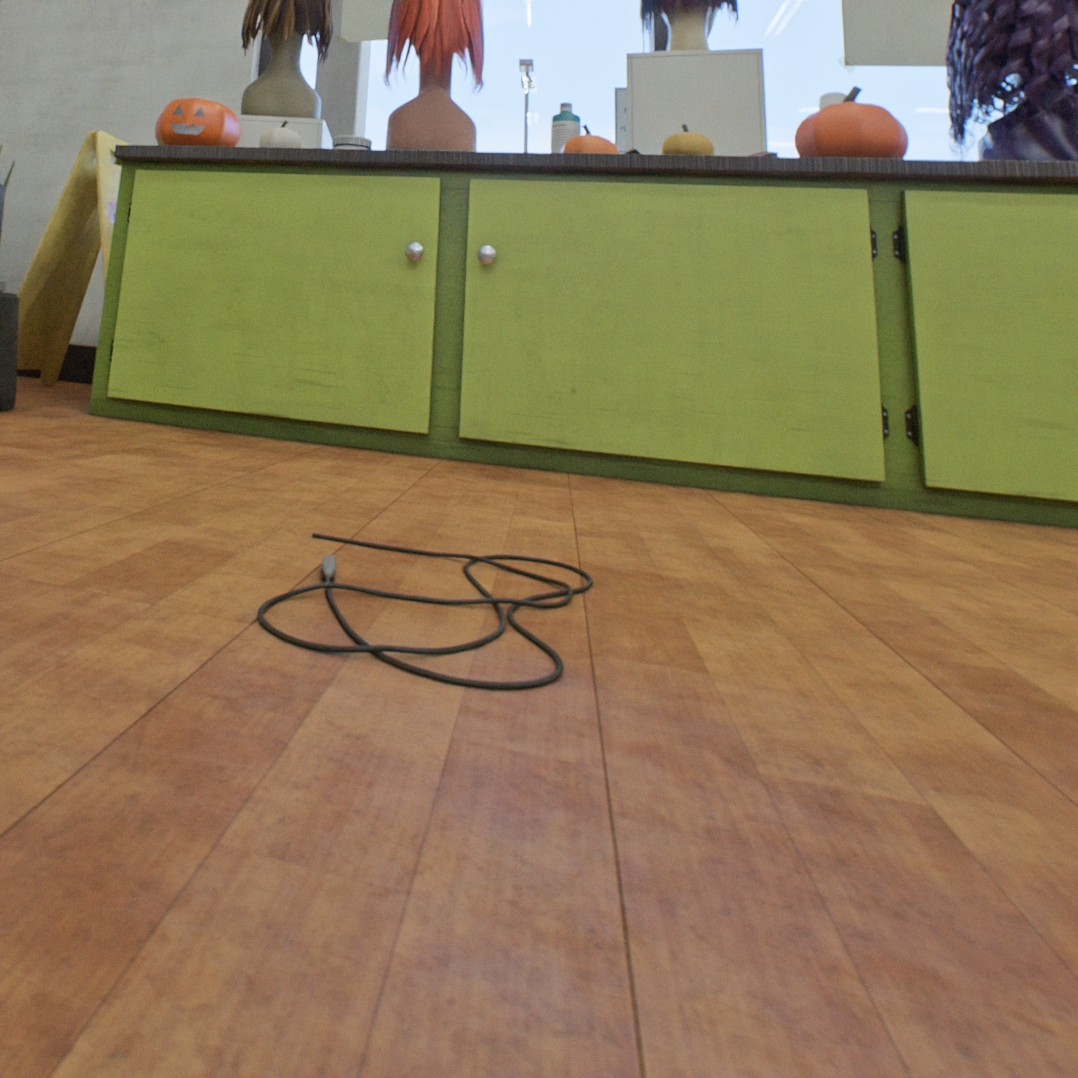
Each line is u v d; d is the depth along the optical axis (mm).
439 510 902
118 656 424
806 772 356
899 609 635
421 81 1828
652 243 1333
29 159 2532
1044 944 251
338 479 1054
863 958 240
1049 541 991
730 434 1237
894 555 842
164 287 1547
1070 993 231
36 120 2559
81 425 1368
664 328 1298
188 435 1368
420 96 1783
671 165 1342
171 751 332
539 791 324
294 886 255
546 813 308
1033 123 1470
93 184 2091
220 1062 189
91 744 331
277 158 1534
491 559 700
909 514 1129
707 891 268
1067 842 312
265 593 554
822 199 1280
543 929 244
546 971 226
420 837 287
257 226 1525
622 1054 200
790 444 1212
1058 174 1190
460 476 1169
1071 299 1159
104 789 300
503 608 564
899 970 236
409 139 1765
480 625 524
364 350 1418
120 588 536
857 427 1194
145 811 288
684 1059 200
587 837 294
